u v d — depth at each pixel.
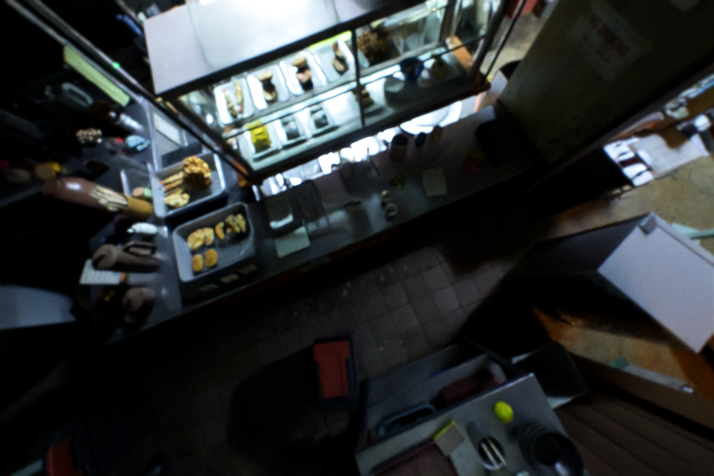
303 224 1.108
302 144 1.005
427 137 1.209
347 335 1.453
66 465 1.330
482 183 1.114
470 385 1.209
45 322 1.665
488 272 1.906
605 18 0.682
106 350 1.983
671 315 0.991
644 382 1.126
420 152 1.188
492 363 1.299
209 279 1.093
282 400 1.771
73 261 2.243
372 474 0.920
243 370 1.852
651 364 1.646
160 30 0.641
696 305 0.993
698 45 0.550
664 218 1.911
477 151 1.147
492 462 0.828
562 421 1.140
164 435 1.771
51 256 2.118
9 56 1.884
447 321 1.830
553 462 0.822
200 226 1.135
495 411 0.912
